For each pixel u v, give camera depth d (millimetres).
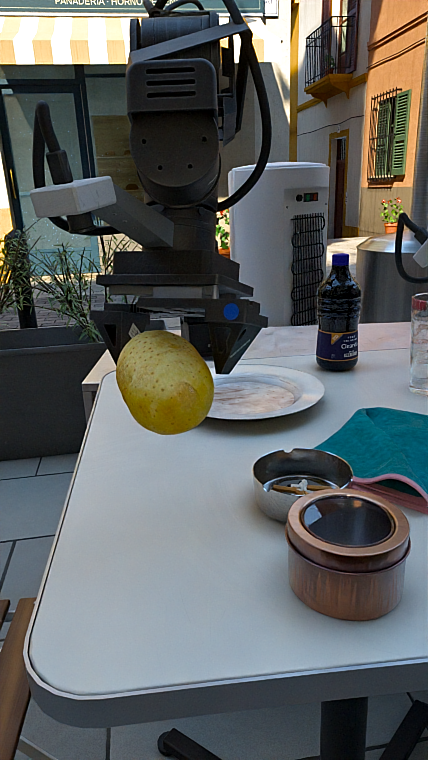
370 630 342
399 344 1115
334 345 789
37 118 318
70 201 313
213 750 1050
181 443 600
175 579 393
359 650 328
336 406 682
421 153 1787
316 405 687
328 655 325
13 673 669
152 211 379
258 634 342
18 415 2152
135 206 363
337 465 495
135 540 438
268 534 438
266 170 1711
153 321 2430
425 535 430
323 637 338
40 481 2043
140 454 579
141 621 356
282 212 1744
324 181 1781
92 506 488
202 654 329
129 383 396
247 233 1808
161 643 338
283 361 863
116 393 757
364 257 1866
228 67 395
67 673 321
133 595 379
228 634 343
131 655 331
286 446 583
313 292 1916
